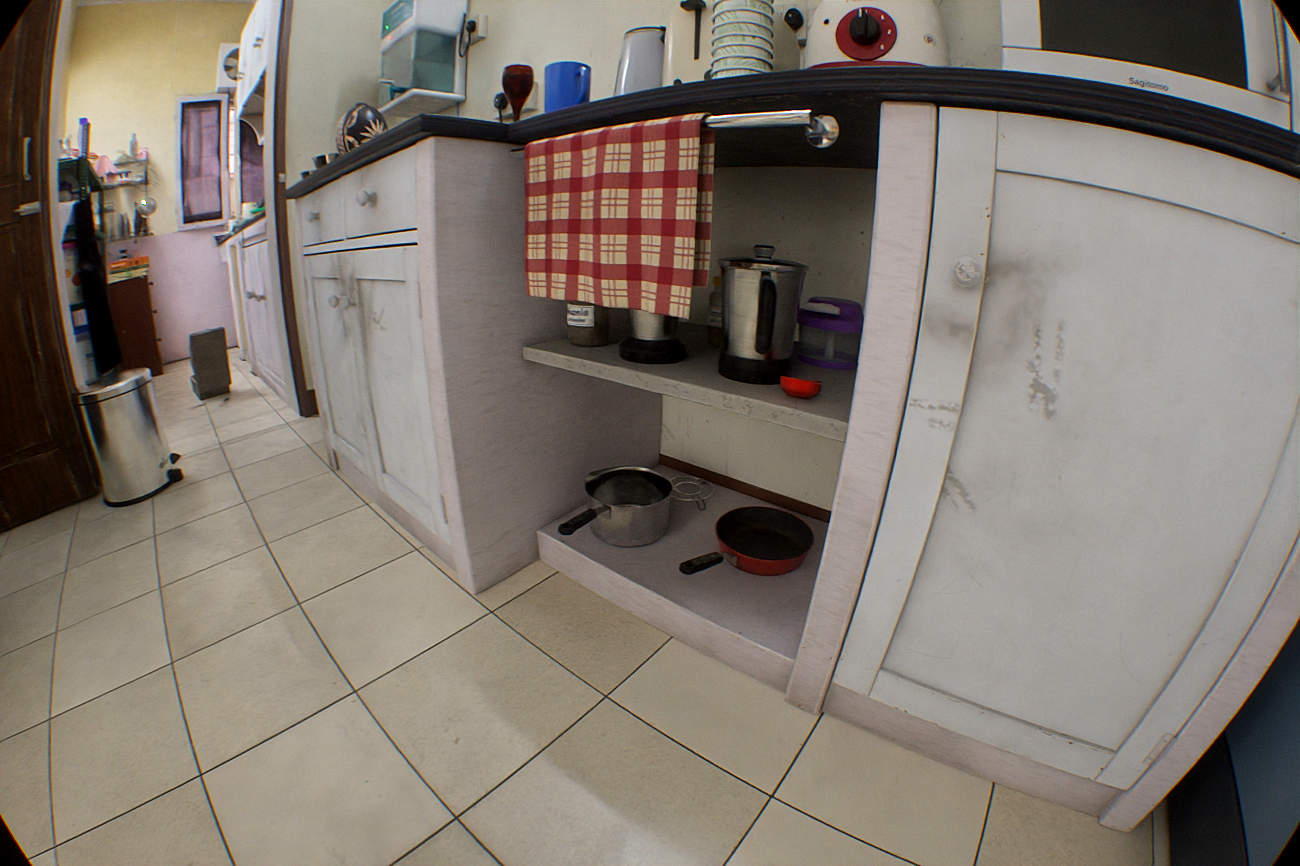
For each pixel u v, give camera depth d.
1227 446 0.294
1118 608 0.396
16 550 0.733
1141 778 0.376
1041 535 0.446
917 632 0.568
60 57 0.676
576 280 0.659
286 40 1.269
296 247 1.624
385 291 0.867
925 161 0.416
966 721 0.537
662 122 0.510
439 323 0.747
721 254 1.081
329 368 1.214
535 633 0.860
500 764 0.602
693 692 0.749
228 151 2.745
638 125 0.530
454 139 0.667
